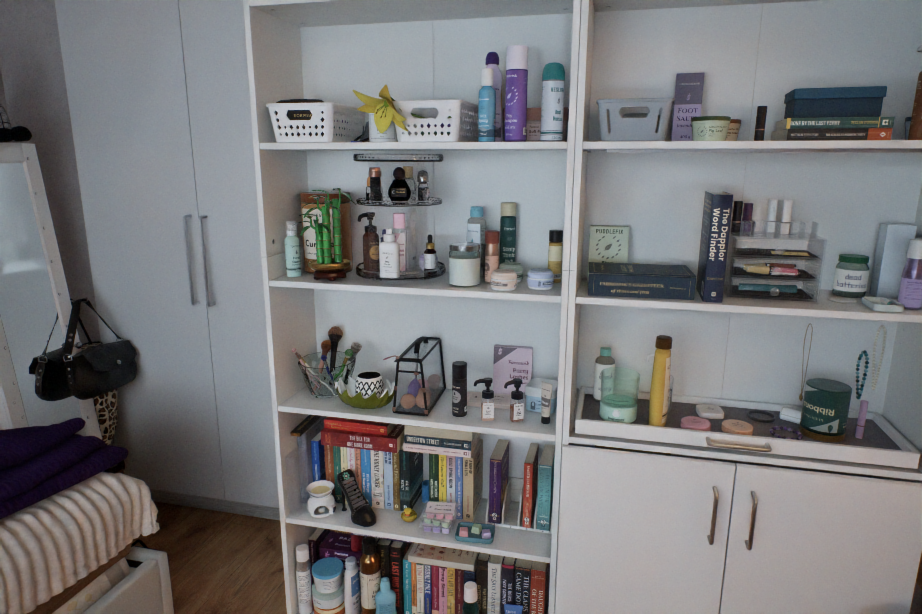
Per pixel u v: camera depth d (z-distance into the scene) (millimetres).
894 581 1405
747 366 1638
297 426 1821
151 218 2276
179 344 2371
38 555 1418
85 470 1604
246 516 2556
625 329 1694
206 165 2174
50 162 2355
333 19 1626
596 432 1520
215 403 2393
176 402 2436
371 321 1873
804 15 1433
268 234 1631
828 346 1579
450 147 1450
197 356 2363
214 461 2456
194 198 2214
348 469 1820
